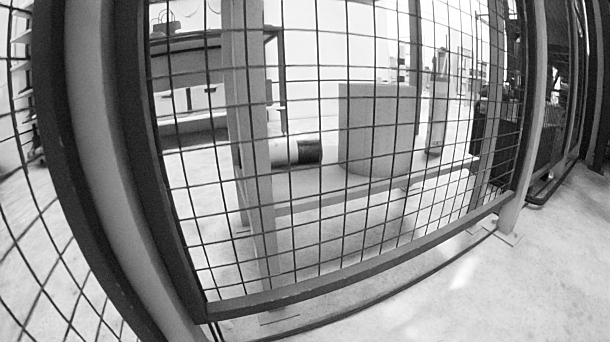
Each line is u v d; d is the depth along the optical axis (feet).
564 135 2.717
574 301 0.925
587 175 3.054
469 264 1.778
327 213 2.819
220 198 3.232
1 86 3.678
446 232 1.418
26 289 1.149
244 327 1.423
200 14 6.301
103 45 0.473
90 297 1.403
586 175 3.062
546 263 1.465
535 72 1.379
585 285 0.981
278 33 5.441
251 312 1.022
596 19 2.086
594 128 3.254
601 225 1.540
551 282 1.240
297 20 7.432
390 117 1.612
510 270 1.565
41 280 1.350
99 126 0.524
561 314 0.905
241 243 2.328
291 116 8.551
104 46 0.481
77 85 0.458
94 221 0.541
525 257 1.645
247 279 1.871
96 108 0.505
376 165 1.750
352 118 1.732
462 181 3.400
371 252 2.132
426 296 1.559
